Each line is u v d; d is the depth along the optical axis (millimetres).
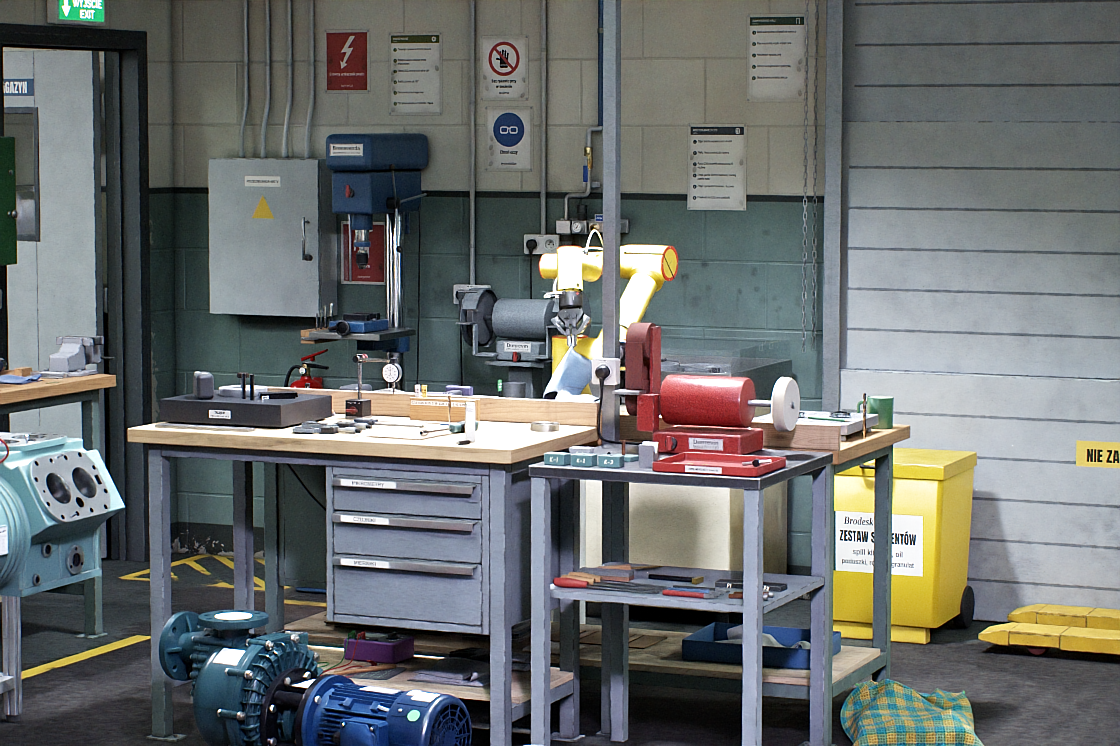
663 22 10075
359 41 10588
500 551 7282
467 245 10478
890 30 9675
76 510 5973
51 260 10927
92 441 9243
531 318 10050
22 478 5898
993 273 9547
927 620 9170
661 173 10129
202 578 10497
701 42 10021
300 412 7742
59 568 6059
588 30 10198
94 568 6187
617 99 7652
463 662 7709
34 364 11023
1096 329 9417
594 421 7726
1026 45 9483
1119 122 9323
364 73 10591
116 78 10734
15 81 10956
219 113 10871
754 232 10001
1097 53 9385
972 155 9541
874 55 9707
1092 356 9430
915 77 9653
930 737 7601
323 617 8586
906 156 9637
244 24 10762
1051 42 9446
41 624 9535
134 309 10806
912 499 9138
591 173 10243
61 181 10864
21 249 11012
